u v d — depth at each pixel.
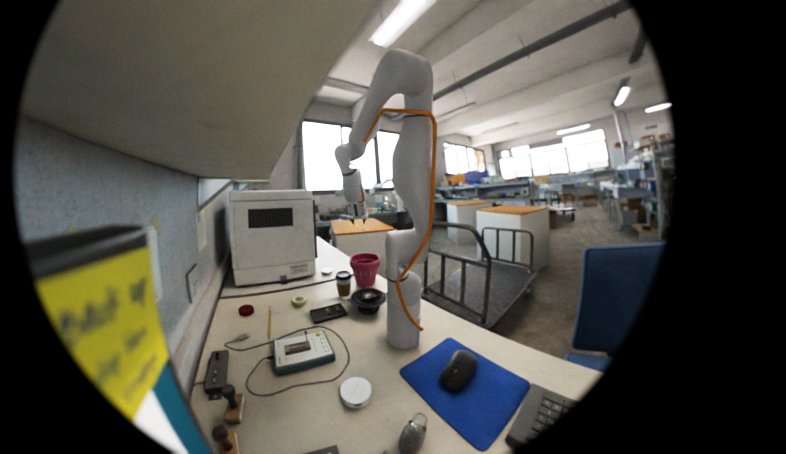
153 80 0.064
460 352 0.269
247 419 0.158
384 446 0.124
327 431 0.155
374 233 1.708
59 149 0.073
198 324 0.308
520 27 1.232
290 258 0.793
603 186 2.426
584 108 3.043
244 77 0.079
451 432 0.124
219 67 0.068
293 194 0.850
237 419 0.147
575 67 1.888
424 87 0.333
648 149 1.251
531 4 0.945
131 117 0.091
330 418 0.180
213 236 0.667
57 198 0.070
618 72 1.259
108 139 0.117
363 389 0.233
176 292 0.285
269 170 0.427
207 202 0.523
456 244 3.011
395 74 0.303
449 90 2.897
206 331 0.388
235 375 0.251
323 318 0.497
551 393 0.108
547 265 1.460
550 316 0.777
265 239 0.758
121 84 0.058
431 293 1.212
